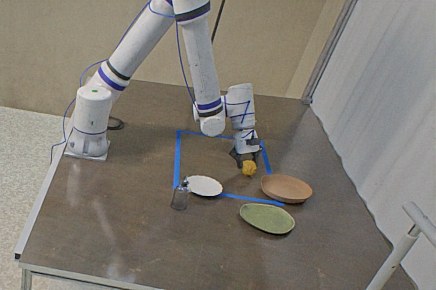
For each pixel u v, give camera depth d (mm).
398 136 2011
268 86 3920
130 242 1793
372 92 2297
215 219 1959
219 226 1922
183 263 1724
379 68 2290
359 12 2649
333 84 2741
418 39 2045
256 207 2035
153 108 2801
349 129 2429
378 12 2450
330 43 2816
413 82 2009
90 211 1931
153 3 2045
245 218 1962
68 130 2500
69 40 3995
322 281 1716
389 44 2266
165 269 1690
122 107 2780
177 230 1878
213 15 3698
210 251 1792
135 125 2604
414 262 1767
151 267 1692
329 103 2748
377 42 2377
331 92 2748
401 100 2057
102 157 2264
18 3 3912
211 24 3734
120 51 2172
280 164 2369
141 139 2478
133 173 2199
